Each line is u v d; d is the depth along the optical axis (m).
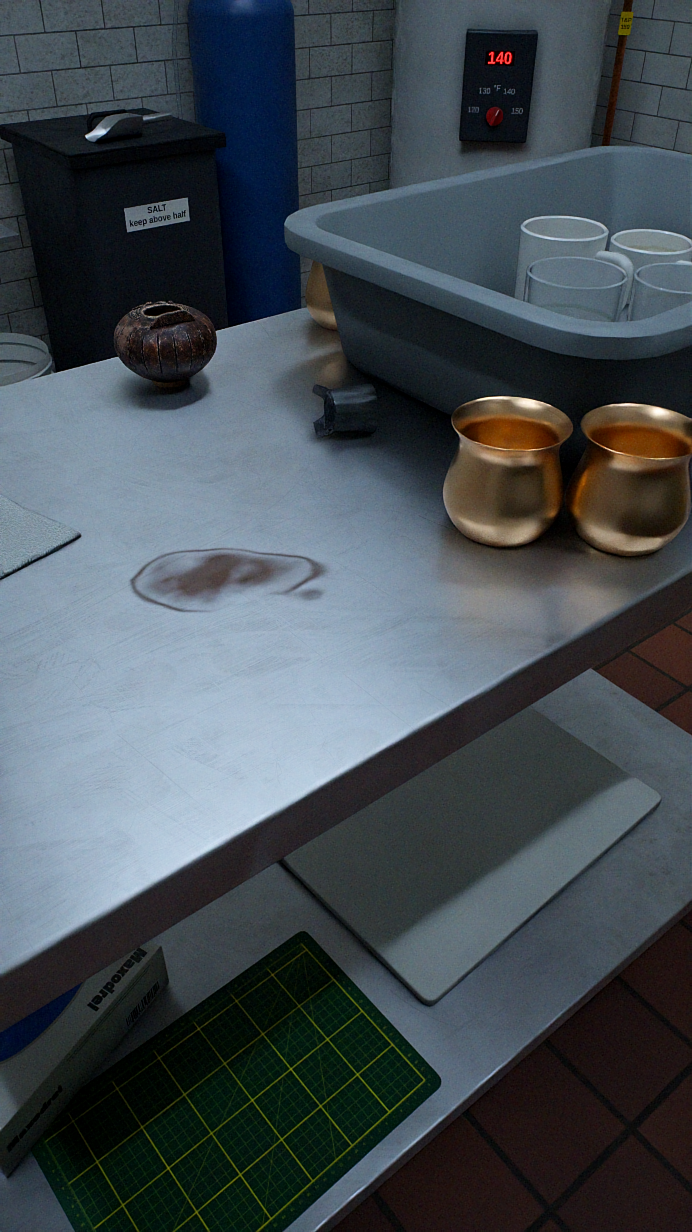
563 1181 1.132
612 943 1.108
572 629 0.569
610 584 0.607
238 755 0.484
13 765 0.476
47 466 0.724
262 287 2.496
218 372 0.869
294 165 2.387
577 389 0.666
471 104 2.308
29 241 2.334
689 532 0.658
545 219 0.927
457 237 0.936
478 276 0.973
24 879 0.422
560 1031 1.281
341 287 0.806
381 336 0.799
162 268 2.162
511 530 0.617
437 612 0.582
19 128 2.100
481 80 2.274
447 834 1.218
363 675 0.534
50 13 2.118
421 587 0.602
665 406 0.732
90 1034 0.946
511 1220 1.098
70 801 0.458
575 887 1.171
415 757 0.513
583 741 1.373
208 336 0.813
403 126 2.499
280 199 2.387
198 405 0.812
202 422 0.786
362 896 1.142
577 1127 1.182
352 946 1.102
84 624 0.569
